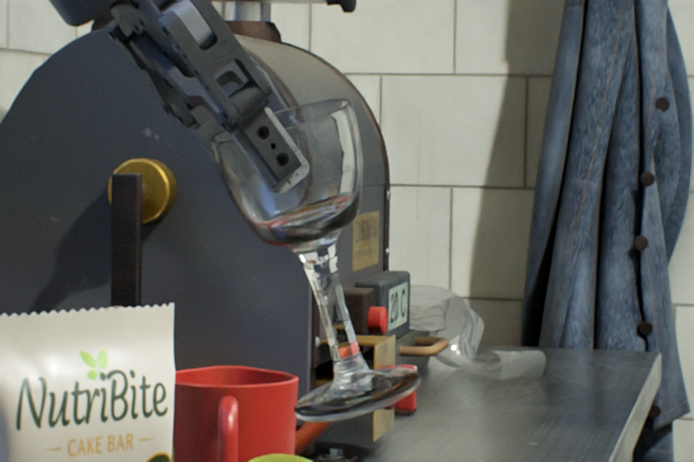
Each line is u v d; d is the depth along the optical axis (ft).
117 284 4.596
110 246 4.768
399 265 8.711
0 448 2.013
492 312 8.634
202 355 4.733
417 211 8.682
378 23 8.677
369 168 5.373
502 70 8.572
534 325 8.314
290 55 5.265
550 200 8.011
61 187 4.787
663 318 7.950
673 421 8.493
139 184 4.578
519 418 5.540
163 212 4.680
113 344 2.118
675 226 8.334
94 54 4.752
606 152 8.024
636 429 5.832
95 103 4.758
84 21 3.058
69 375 2.064
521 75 8.560
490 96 8.589
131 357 2.125
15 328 2.043
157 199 4.668
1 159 4.815
